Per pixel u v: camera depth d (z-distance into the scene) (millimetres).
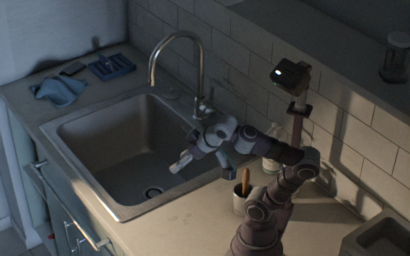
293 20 1539
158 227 1696
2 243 2815
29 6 2196
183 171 2227
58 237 2365
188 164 2181
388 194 1604
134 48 2516
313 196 1805
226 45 1995
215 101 2173
